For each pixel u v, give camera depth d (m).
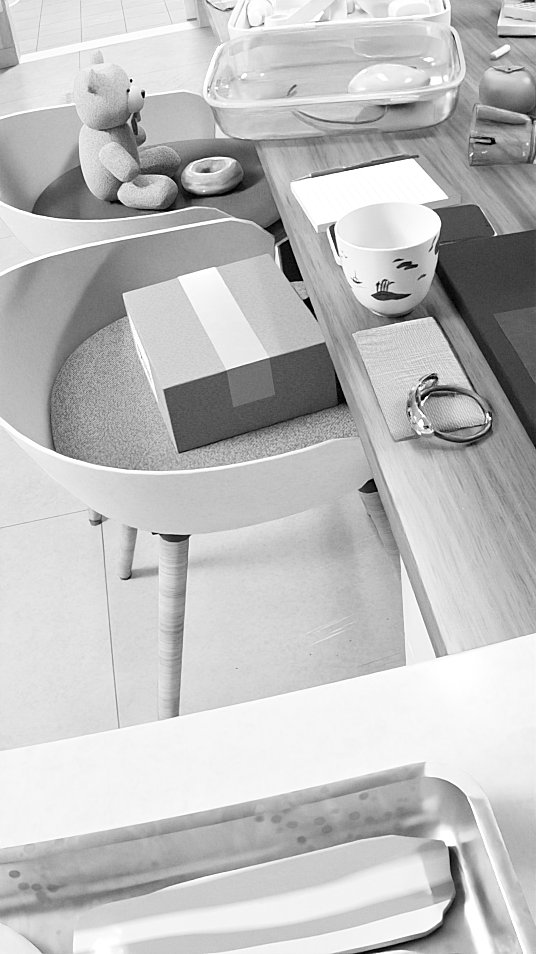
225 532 1.740
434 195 0.996
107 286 1.361
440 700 0.442
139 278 1.377
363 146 1.130
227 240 1.387
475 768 0.412
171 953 0.352
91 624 1.606
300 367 1.111
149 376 1.188
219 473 0.971
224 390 1.095
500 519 0.652
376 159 1.072
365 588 1.606
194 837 0.379
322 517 1.742
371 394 0.769
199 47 3.885
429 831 0.388
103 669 1.531
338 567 1.648
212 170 1.652
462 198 1.005
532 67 1.288
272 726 0.441
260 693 1.467
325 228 0.977
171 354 1.115
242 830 0.381
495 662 0.454
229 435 1.132
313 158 1.118
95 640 1.579
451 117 1.173
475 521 0.653
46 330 1.294
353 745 0.429
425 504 0.670
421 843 0.379
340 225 0.833
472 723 0.430
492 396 0.751
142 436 1.154
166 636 1.212
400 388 0.767
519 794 0.400
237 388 1.098
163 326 1.162
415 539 0.647
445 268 0.863
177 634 1.214
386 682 0.453
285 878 0.373
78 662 1.547
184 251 1.383
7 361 1.183
